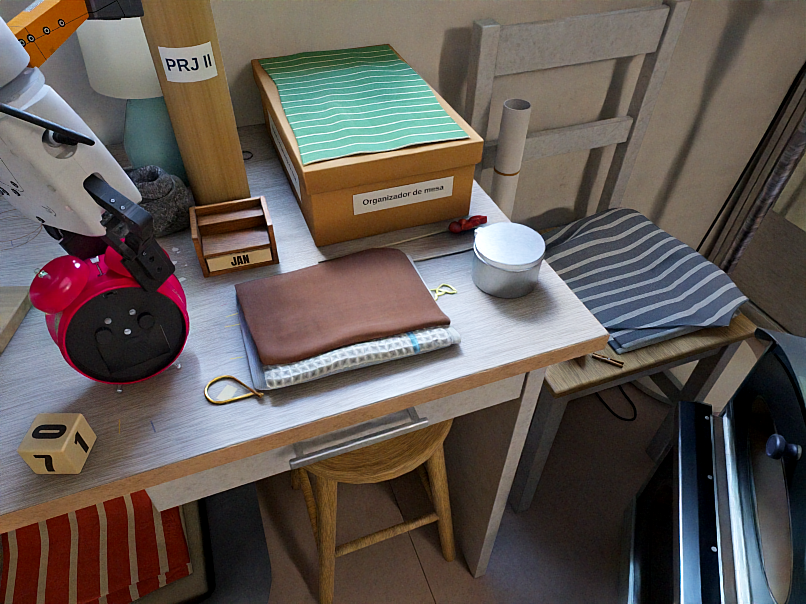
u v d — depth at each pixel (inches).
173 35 22.24
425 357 21.95
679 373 57.32
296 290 23.51
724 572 28.87
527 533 46.39
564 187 50.52
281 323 22.09
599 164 50.17
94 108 32.71
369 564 44.43
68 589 39.64
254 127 35.86
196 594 40.21
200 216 25.51
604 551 45.45
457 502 42.72
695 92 48.55
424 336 21.81
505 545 45.65
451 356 22.00
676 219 59.61
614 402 56.15
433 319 22.26
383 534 39.26
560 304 24.25
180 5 21.65
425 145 25.60
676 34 39.31
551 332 23.02
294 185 28.96
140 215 15.60
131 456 18.68
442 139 25.78
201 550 42.43
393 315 22.49
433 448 32.15
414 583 43.45
